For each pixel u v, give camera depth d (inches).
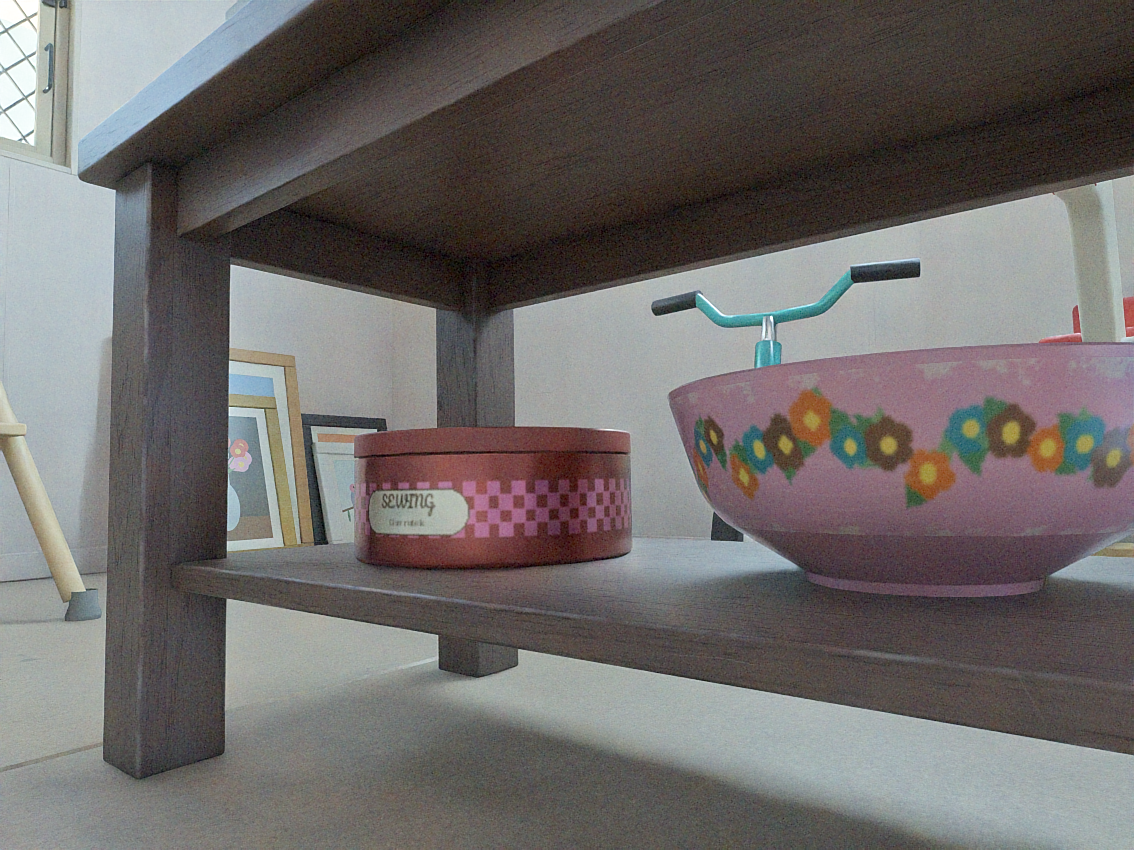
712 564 17.74
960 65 16.52
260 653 33.87
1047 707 7.65
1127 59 16.40
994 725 7.94
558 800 17.74
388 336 93.73
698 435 13.72
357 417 88.37
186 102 17.51
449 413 30.45
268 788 18.76
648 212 25.28
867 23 14.91
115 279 21.58
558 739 21.91
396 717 24.25
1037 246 50.46
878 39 15.47
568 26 12.11
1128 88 17.37
